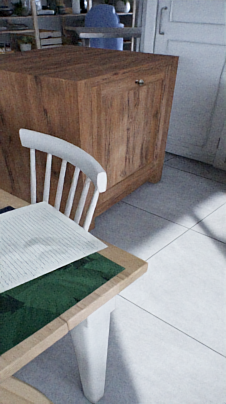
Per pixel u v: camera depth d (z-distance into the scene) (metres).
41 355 1.141
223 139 2.233
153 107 1.720
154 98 1.687
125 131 1.600
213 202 1.996
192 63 2.092
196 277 1.466
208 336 1.214
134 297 1.364
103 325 0.691
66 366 1.108
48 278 0.544
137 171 1.880
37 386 1.051
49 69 1.342
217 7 1.833
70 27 4.689
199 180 2.228
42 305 0.498
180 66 2.151
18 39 3.999
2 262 0.573
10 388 0.654
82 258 0.587
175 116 2.380
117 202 1.979
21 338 0.450
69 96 1.224
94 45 4.257
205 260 1.560
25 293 0.517
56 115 1.315
